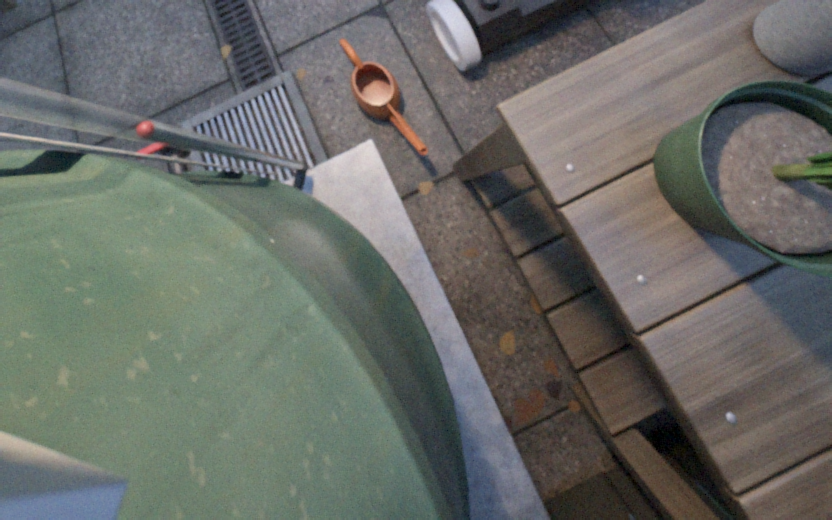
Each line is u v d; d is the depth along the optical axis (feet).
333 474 0.573
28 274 0.512
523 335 3.363
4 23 5.222
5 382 0.383
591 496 2.766
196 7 4.884
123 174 0.927
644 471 2.207
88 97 4.689
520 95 1.455
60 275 0.537
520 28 3.740
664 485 2.080
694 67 1.402
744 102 1.151
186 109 4.464
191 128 4.178
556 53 4.087
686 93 1.378
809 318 1.141
